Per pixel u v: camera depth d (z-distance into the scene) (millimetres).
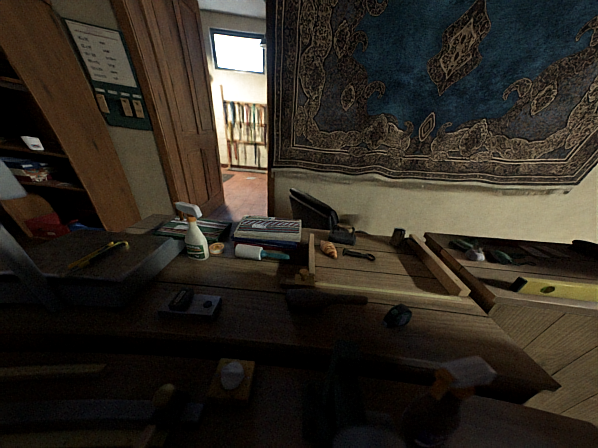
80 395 447
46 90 1590
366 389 478
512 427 457
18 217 2052
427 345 566
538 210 2136
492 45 1555
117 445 385
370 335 576
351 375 343
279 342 538
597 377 847
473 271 816
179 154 2278
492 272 820
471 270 821
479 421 456
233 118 5259
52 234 2122
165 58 2004
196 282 706
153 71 1847
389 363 546
